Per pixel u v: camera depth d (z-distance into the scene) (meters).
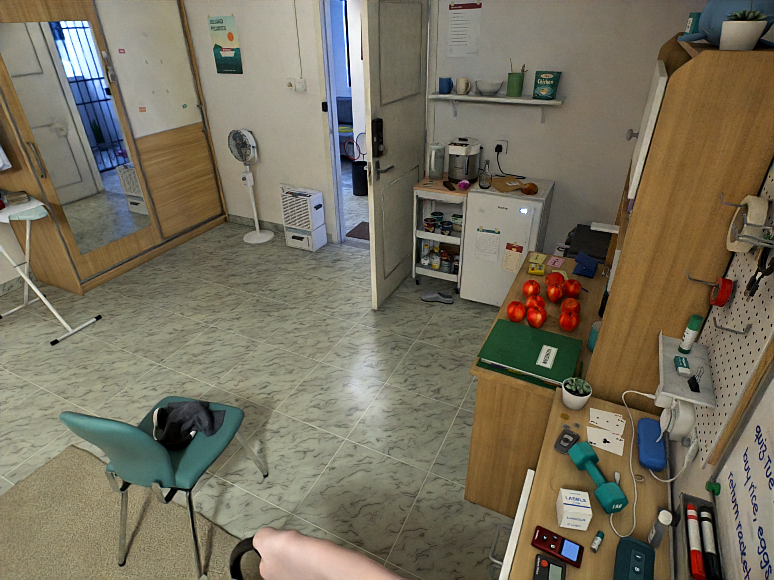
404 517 1.916
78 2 3.040
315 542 1.032
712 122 0.978
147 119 3.693
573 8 2.607
